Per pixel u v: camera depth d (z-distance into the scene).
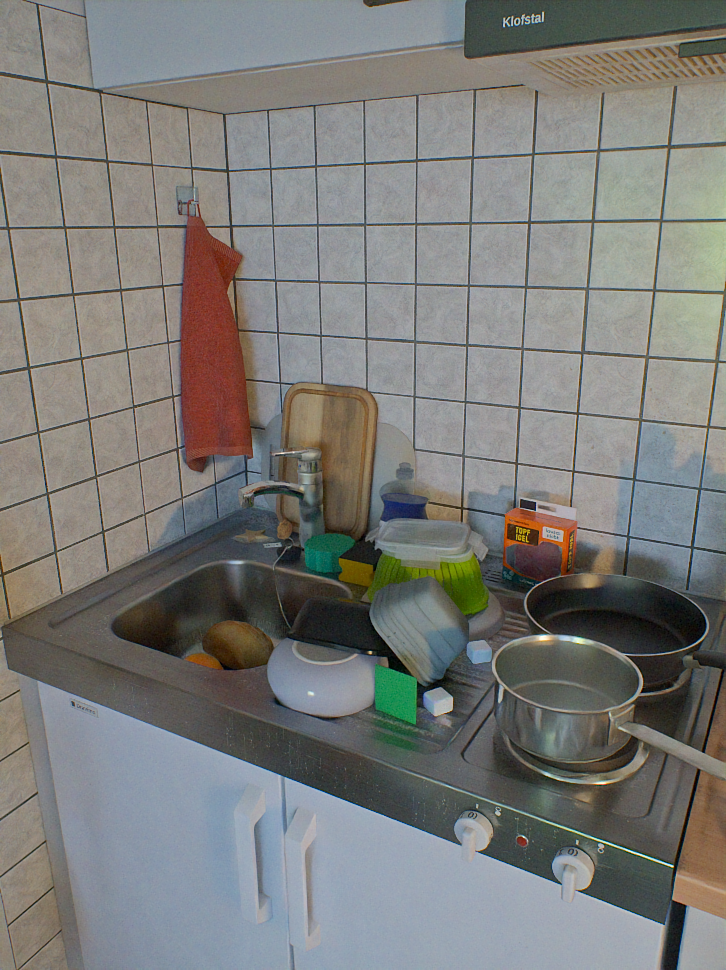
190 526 1.554
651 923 0.774
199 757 1.054
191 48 1.092
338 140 1.366
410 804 0.883
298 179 1.426
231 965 1.156
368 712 0.987
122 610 1.269
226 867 1.094
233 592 1.463
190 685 1.039
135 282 1.336
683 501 1.248
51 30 1.128
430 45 0.936
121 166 1.274
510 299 1.294
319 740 0.927
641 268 1.182
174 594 1.371
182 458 1.505
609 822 0.793
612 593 1.186
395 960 0.975
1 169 1.093
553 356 1.286
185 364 1.443
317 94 1.258
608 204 1.179
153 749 1.100
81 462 1.292
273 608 1.441
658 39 0.814
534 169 1.217
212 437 1.474
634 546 1.309
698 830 0.788
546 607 1.165
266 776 0.997
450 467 1.438
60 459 1.254
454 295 1.341
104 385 1.310
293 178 1.430
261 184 1.467
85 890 1.305
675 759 0.885
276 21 1.018
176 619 1.379
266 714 0.975
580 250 1.218
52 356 1.212
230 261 1.495
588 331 1.247
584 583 1.190
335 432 1.503
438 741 0.933
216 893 1.123
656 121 1.118
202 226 1.406
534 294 1.273
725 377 1.167
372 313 1.428
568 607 1.185
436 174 1.297
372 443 1.468
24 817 1.299
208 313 1.432
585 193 1.191
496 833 0.834
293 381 1.558
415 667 1.019
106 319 1.293
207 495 1.586
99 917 1.307
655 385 1.220
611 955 0.809
